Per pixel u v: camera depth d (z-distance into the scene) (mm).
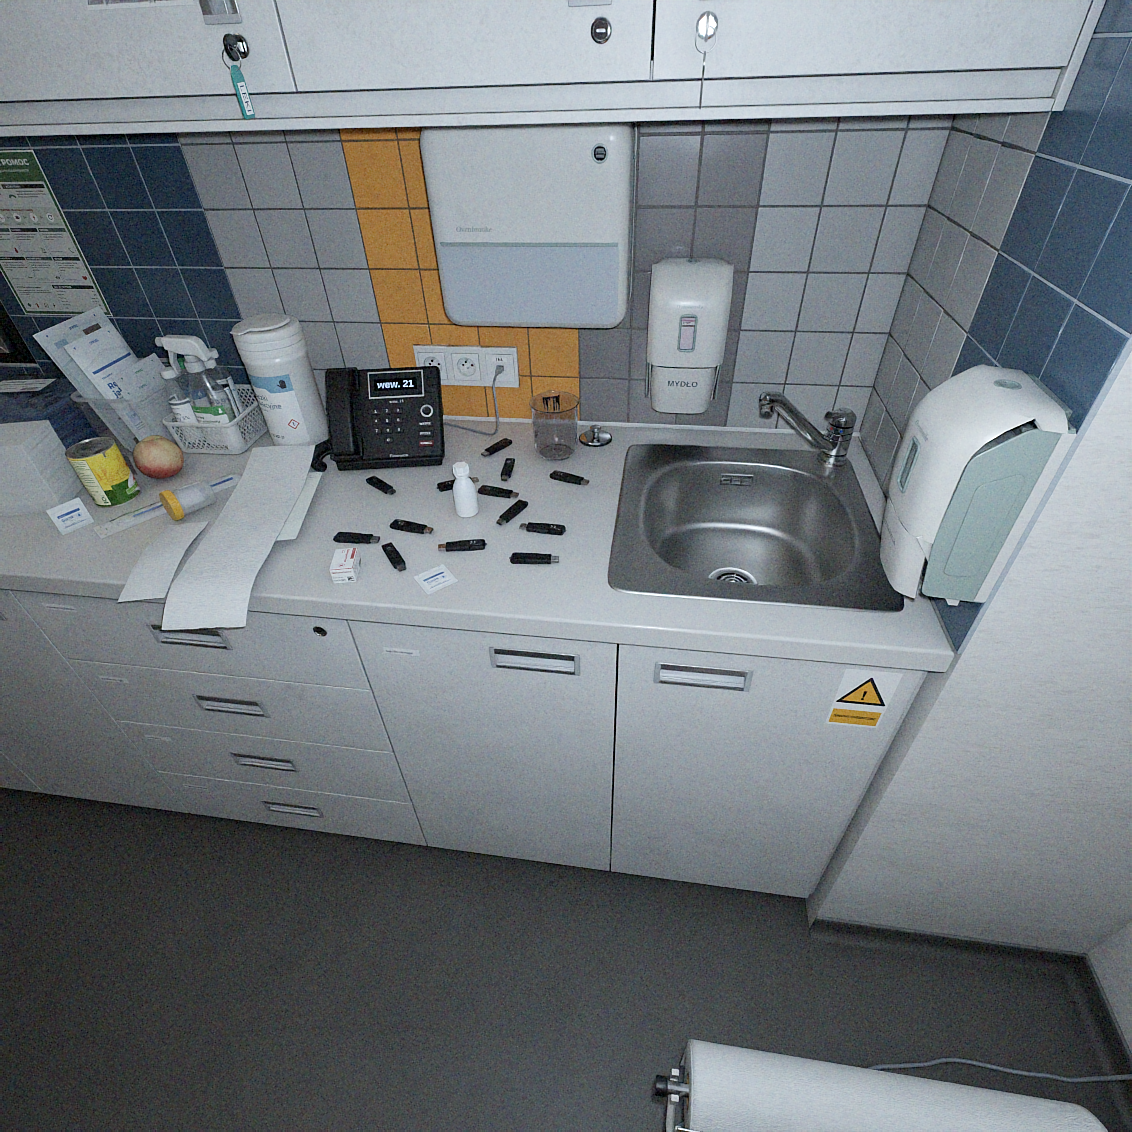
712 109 693
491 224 975
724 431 1267
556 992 1277
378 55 706
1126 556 669
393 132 1027
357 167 1068
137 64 746
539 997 1271
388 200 1094
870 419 1179
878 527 1002
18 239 1239
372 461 1177
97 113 798
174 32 720
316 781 1304
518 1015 1249
